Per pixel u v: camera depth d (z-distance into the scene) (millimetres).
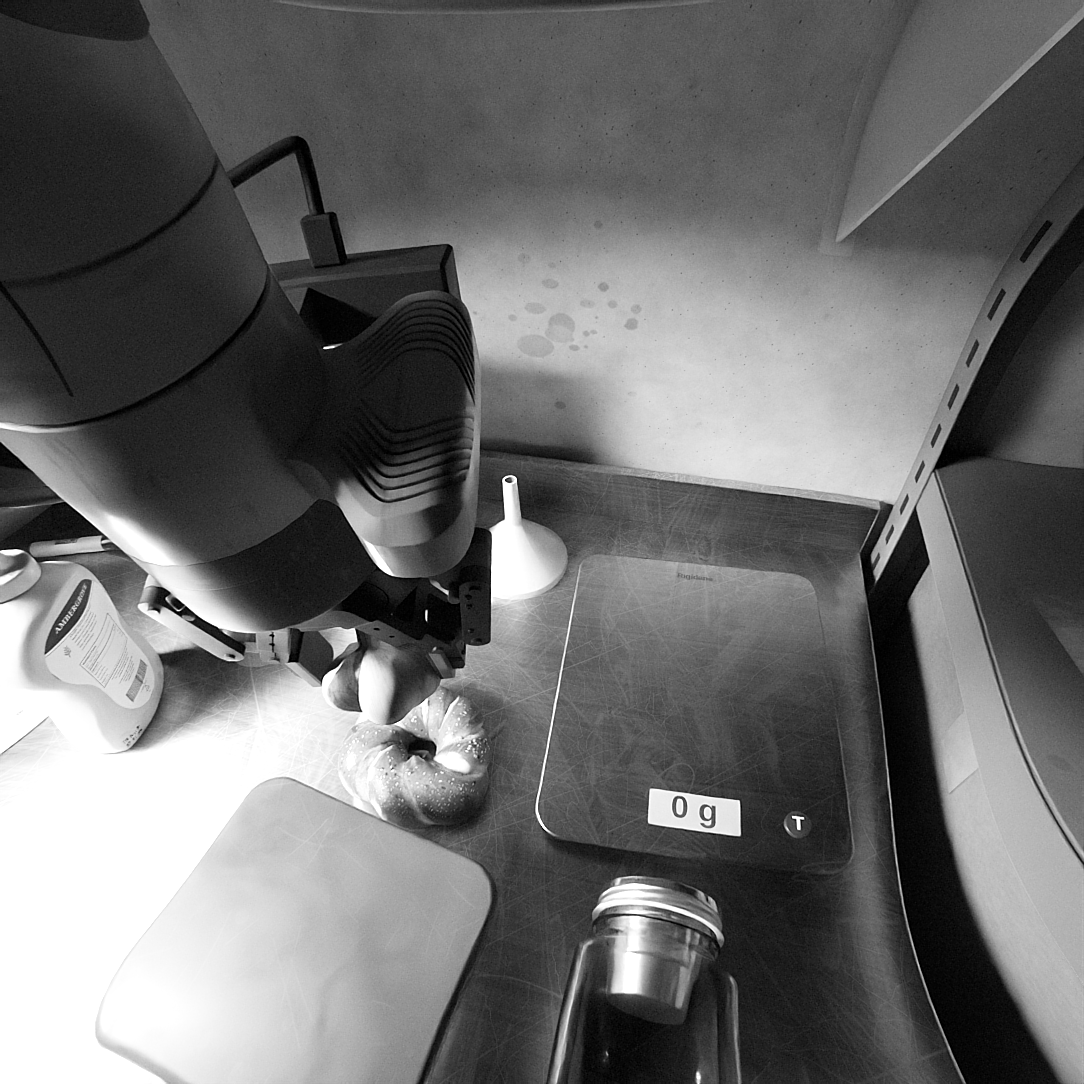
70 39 86
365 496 135
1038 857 292
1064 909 282
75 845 407
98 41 88
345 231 512
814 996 335
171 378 113
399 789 400
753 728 437
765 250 444
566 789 409
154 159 95
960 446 495
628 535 616
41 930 378
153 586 224
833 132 379
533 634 529
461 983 277
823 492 581
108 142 90
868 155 342
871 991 337
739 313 482
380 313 213
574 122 413
